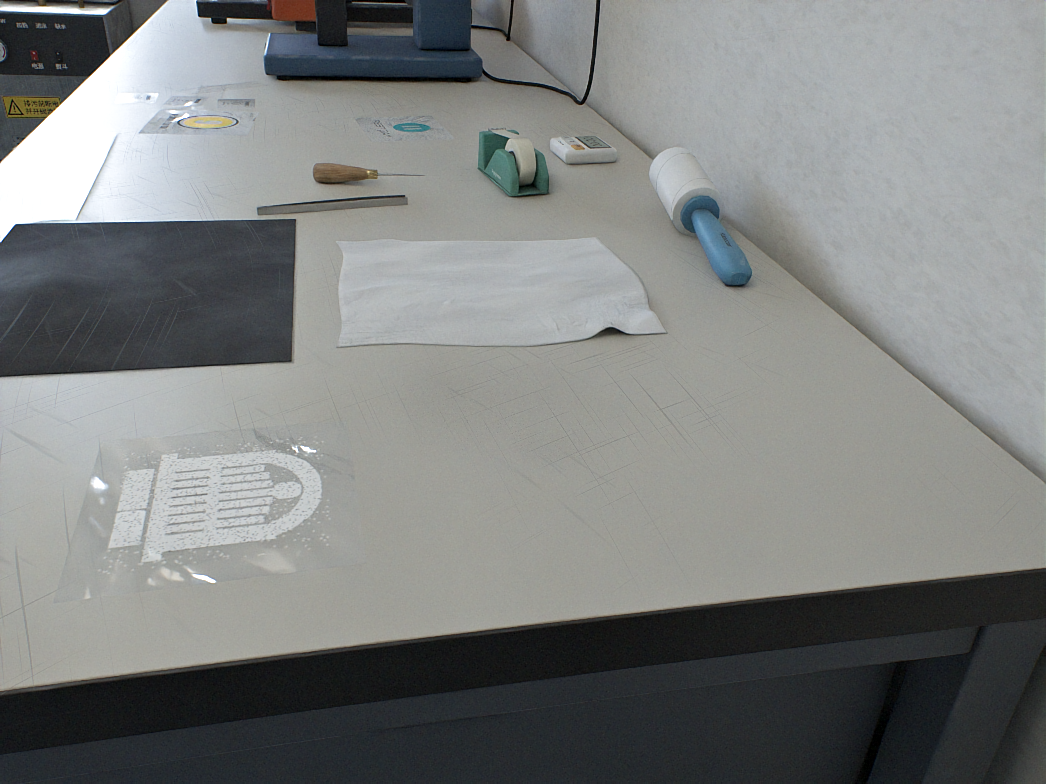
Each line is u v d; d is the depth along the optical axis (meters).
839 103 0.747
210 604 0.409
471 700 0.456
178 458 0.508
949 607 0.457
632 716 0.552
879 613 0.449
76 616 0.399
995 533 0.482
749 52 0.897
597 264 0.796
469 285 0.742
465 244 0.825
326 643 0.391
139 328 0.645
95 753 0.421
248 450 0.518
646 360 0.639
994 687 0.534
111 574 0.423
